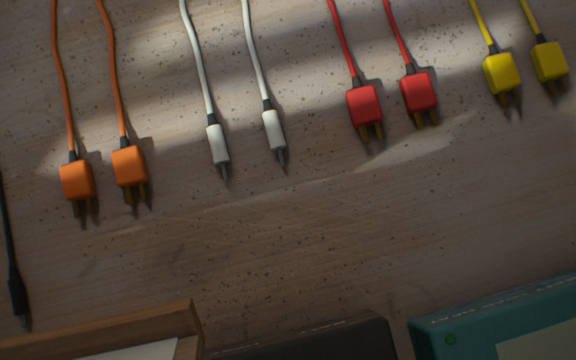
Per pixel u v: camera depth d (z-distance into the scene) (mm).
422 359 400
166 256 454
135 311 284
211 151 467
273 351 344
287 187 461
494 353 344
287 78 475
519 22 478
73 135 468
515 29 477
